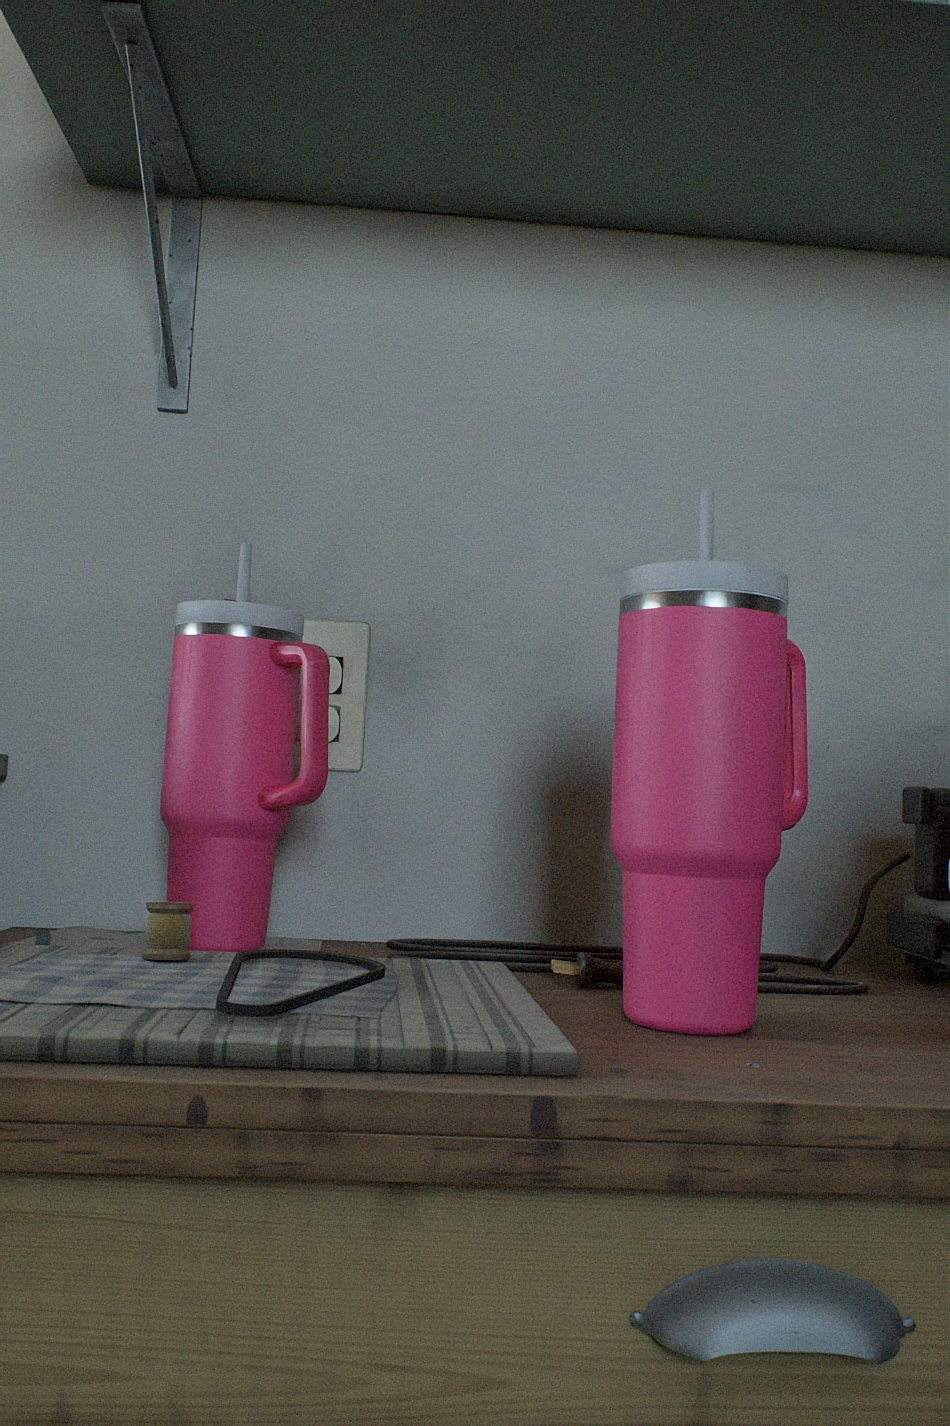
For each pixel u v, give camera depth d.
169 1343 0.453
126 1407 0.450
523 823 0.923
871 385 0.972
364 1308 0.459
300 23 0.728
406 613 0.930
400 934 0.910
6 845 0.894
